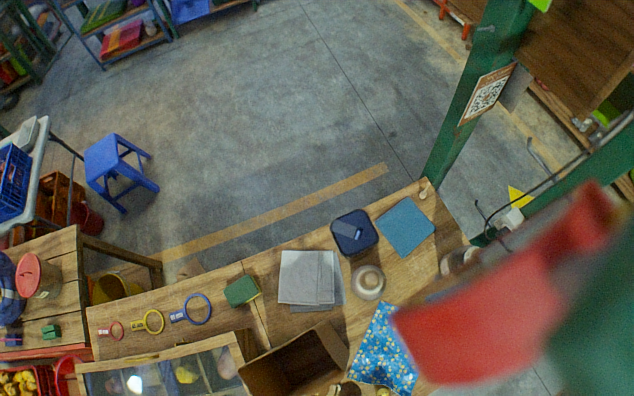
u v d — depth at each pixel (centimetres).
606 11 39.0
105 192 135.7
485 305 12.5
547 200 51.8
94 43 276.7
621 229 8.2
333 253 75.5
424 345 14.2
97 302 92.4
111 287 105.4
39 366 45.6
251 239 150.1
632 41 36.1
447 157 99.3
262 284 69.3
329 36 264.9
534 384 92.6
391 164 182.5
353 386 52.3
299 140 194.0
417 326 14.8
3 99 205.8
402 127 200.6
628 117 29.7
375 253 75.9
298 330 61.7
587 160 40.1
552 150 185.2
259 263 73.2
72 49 272.9
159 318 59.1
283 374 53.5
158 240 144.3
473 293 13.0
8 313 41.3
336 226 63.8
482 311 12.4
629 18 35.3
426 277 71.0
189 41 266.7
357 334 61.5
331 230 63.0
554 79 55.3
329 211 162.6
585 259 9.6
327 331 53.6
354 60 243.8
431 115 207.0
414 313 15.5
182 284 66.8
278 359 56.3
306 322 63.3
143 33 261.5
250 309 64.5
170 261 137.0
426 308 14.9
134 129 197.0
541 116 204.9
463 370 11.8
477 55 66.0
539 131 196.1
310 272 71.1
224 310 63.6
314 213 161.7
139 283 118.5
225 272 70.7
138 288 111.6
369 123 202.9
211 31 275.8
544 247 12.7
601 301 5.3
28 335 45.0
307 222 158.1
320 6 298.3
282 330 61.5
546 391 88.4
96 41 279.1
